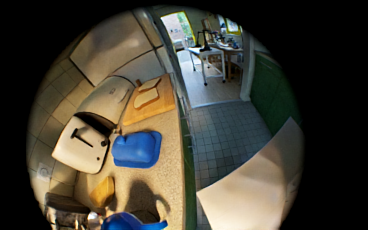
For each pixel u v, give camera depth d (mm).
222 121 1185
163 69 509
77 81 387
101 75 473
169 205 175
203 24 1224
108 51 333
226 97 1350
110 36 247
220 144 1060
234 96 1295
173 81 411
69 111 368
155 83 396
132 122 348
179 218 155
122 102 440
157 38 309
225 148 1012
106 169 296
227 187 165
